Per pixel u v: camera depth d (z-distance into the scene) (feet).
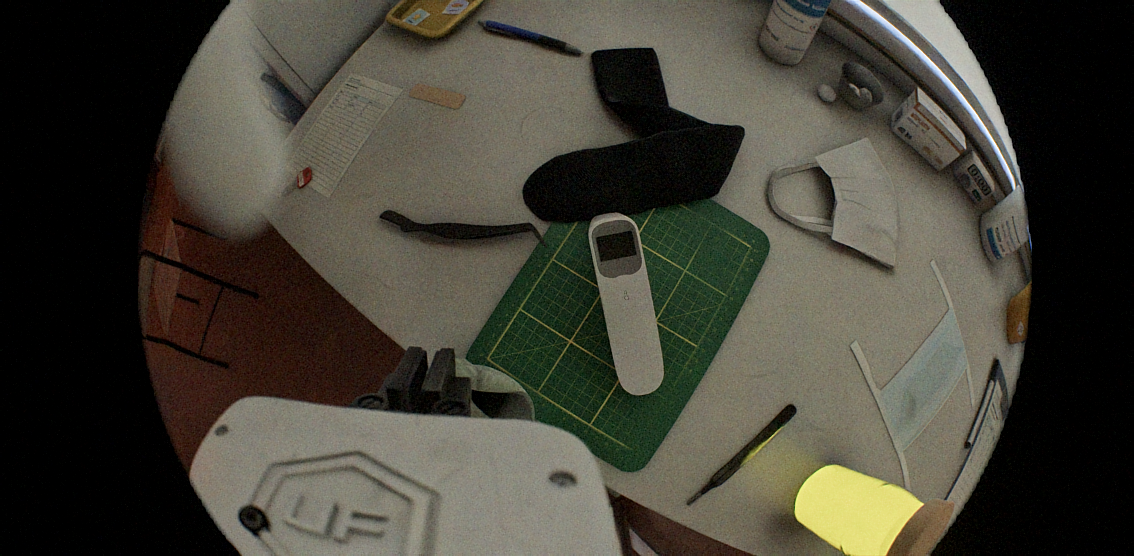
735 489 1.013
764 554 0.952
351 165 1.290
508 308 1.144
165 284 2.760
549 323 1.130
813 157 1.214
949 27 0.641
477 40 1.380
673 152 1.135
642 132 1.198
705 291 1.128
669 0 1.389
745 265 1.138
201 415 3.856
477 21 1.406
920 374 1.028
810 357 1.081
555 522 0.201
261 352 4.042
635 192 1.164
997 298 1.048
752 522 0.984
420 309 1.167
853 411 1.034
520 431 0.287
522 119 1.285
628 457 1.042
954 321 1.053
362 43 1.582
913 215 1.155
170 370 4.039
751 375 1.082
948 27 0.651
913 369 1.037
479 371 0.579
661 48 1.329
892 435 0.993
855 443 1.010
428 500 0.199
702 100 1.273
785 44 1.190
